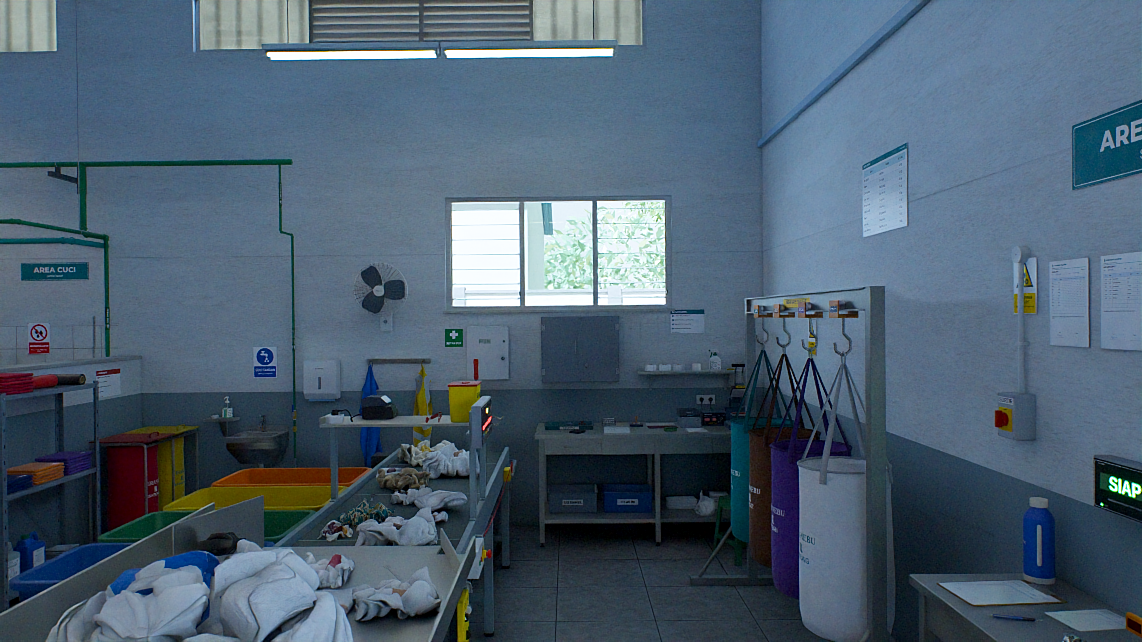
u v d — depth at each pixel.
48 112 6.959
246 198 6.959
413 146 6.950
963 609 2.496
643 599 5.113
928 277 3.761
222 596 1.952
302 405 6.971
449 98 6.946
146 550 2.568
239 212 6.960
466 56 5.594
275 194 6.958
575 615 4.851
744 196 6.944
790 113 5.908
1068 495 2.721
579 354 6.674
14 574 5.058
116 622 1.804
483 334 6.809
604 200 6.998
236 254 6.963
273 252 6.962
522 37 7.042
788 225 6.134
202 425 6.975
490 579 4.536
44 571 3.357
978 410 3.314
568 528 6.844
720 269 6.949
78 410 6.077
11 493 4.963
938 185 3.651
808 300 4.056
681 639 4.477
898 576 4.138
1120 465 2.373
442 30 7.047
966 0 3.380
